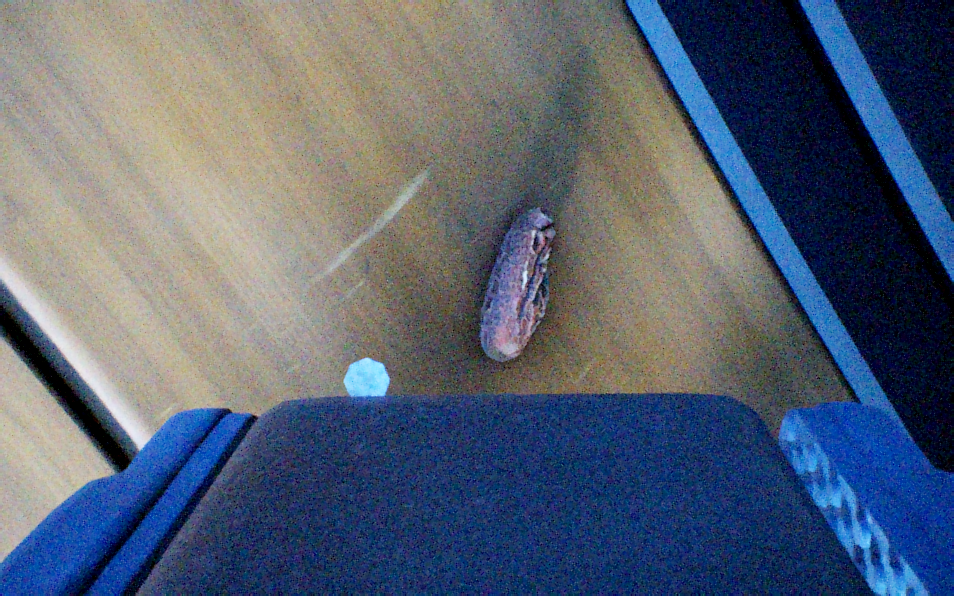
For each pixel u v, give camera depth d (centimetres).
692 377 25.4
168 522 9.8
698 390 25.4
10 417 17.6
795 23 37.1
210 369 19.3
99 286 18.5
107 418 18.5
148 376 18.8
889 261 40.6
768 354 26.7
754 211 42.1
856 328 43.5
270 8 20.7
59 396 18.0
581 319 23.8
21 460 17.6
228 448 11.5
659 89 25.7
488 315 21.8
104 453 18.3
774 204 42.3
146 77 19.3
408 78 22.1
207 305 19.4
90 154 18.6
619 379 24.2
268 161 20.3
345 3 21.5
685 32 40.3
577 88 24.4
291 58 20.8
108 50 19.0
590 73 24.6
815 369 27.5
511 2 23.7
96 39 18.9
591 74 24.7
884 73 35.6
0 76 18.1
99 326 18.4
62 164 18.4
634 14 40.0
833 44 35.3
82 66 18.7
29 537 9.5
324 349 20.5
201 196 19.6
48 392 17.9
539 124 23.7
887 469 10.4
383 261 21.4
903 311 41.6
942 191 36.8
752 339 26.5
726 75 40.3
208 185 19.7
